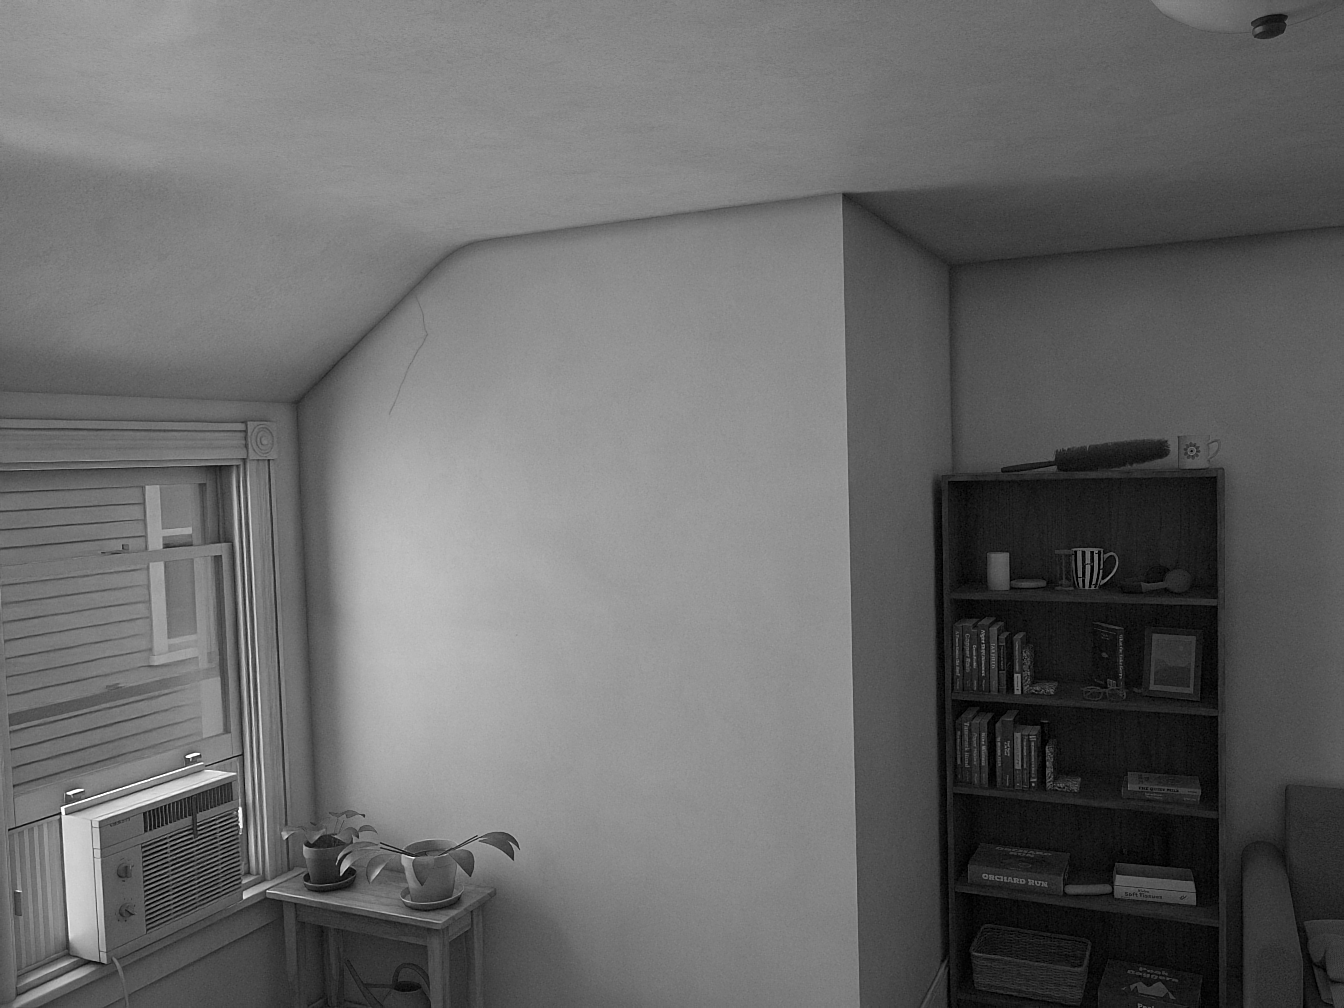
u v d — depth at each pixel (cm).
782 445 279.6
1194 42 174.9
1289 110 212.7
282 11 152.6
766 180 255.0
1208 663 351.4
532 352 308.7
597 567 304.2
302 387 339.0
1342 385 334.0
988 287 375.4
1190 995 341.3
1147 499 356.0
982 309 376.7
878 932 296.2
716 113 203.9
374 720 340.3
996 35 169.4
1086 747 368.4
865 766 285.7
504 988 325.9
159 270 254.9
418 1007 317.1
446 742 329.3
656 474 294.9
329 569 344.2
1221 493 320.4
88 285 246.0
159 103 189.2
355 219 276.6
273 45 164.8
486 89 187.0
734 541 286.7
